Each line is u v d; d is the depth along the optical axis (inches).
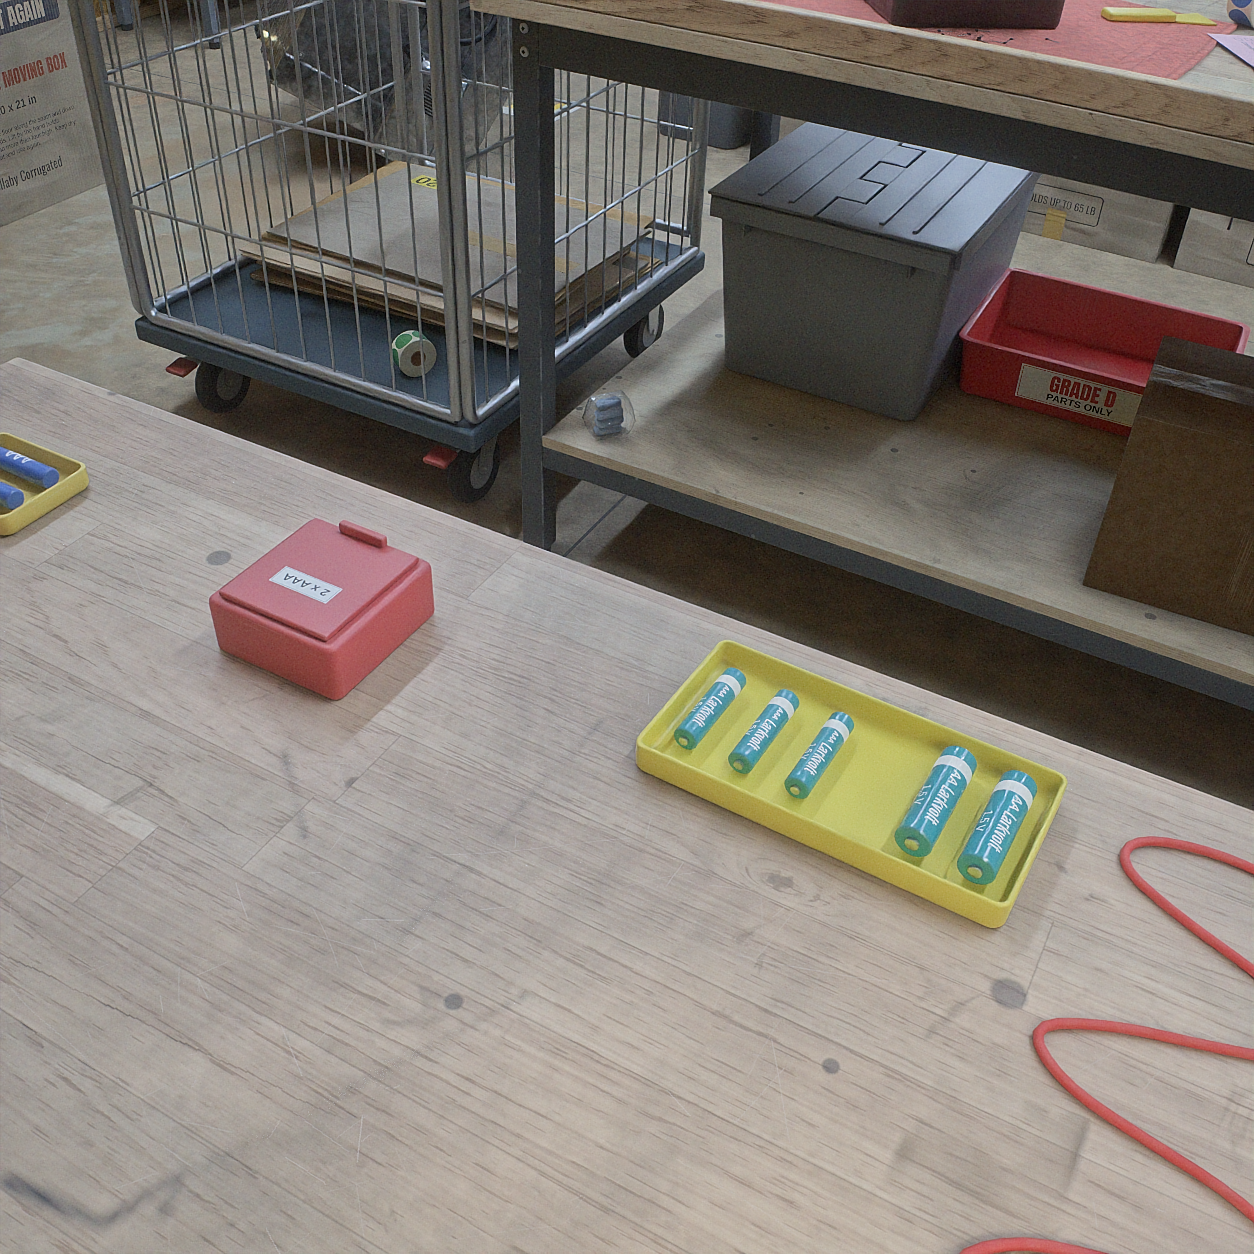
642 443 75.78
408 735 20.15
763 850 18.64
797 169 77.89
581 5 58.35
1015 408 80.73
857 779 19.58
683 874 18.25
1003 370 79.54
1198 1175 14.89
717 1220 14.43
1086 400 78.16
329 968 16.80
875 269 73.31
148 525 24.12
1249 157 48.50
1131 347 86.38
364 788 19.26
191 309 84.90
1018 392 80.00
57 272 111.87
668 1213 14.47
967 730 20.72
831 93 56.28
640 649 21.93
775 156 79.46
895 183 76.81
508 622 22.35
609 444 75.56
